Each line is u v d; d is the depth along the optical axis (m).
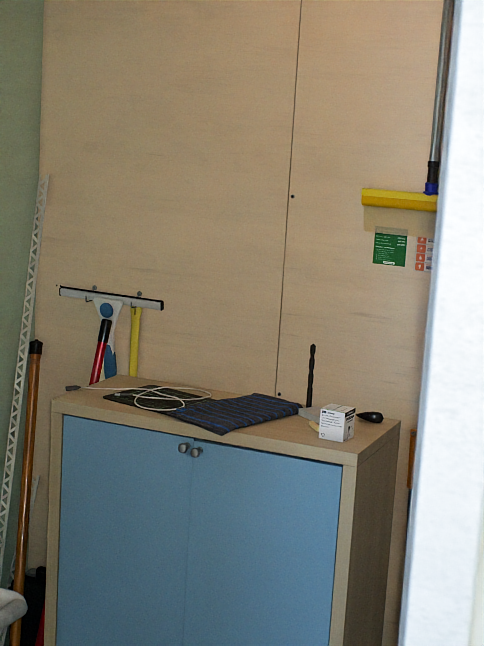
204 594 2.557
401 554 2.771
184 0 2.784
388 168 2.650
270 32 2.712
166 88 2.835
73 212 2.985
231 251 2.830
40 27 2.933
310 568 2.453
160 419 2.539
